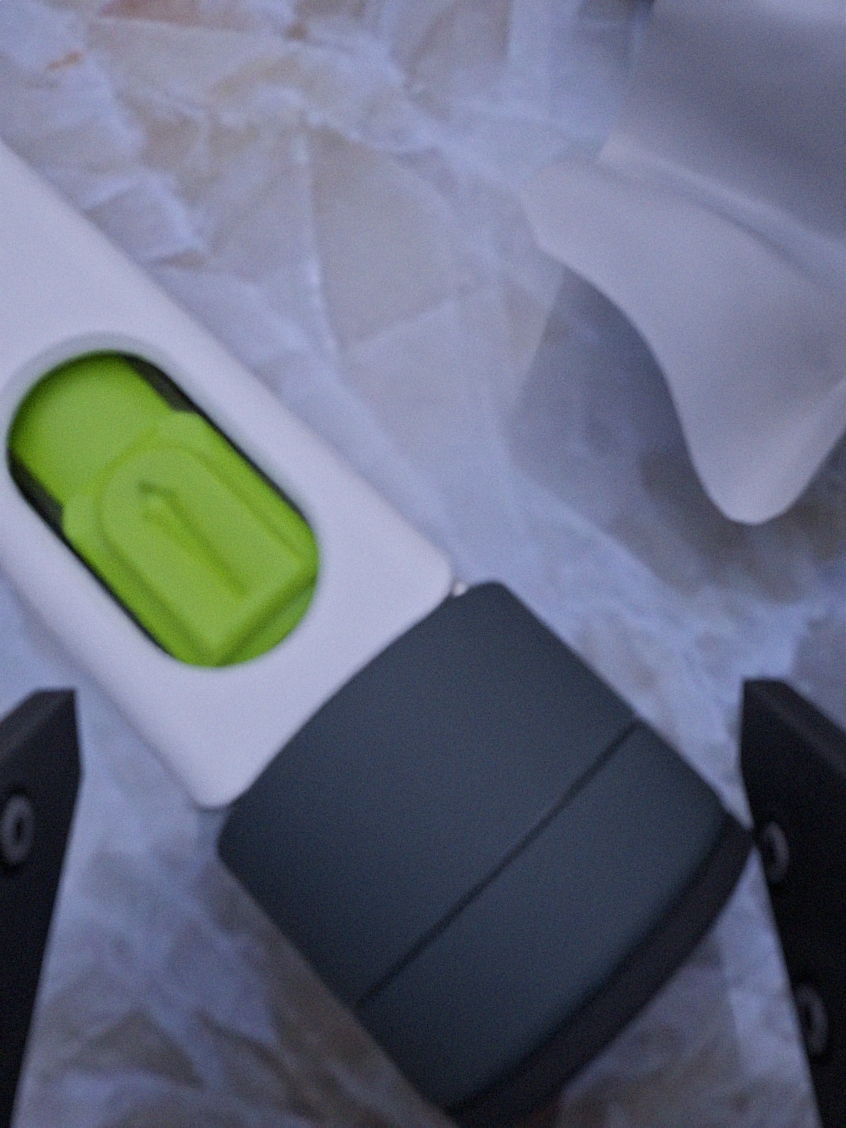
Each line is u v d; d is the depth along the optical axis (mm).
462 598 95
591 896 82
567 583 138
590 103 157
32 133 162
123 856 133
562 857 83
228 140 159
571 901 82
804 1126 120
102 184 159
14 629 141
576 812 85
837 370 133
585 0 162
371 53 162
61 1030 128
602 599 137
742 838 92
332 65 162
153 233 156
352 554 96
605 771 88
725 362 117
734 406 121
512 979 81
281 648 95
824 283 138
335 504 98
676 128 143
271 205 156
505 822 84
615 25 160
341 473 100
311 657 94
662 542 139
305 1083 125
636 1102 122
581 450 143
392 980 86
